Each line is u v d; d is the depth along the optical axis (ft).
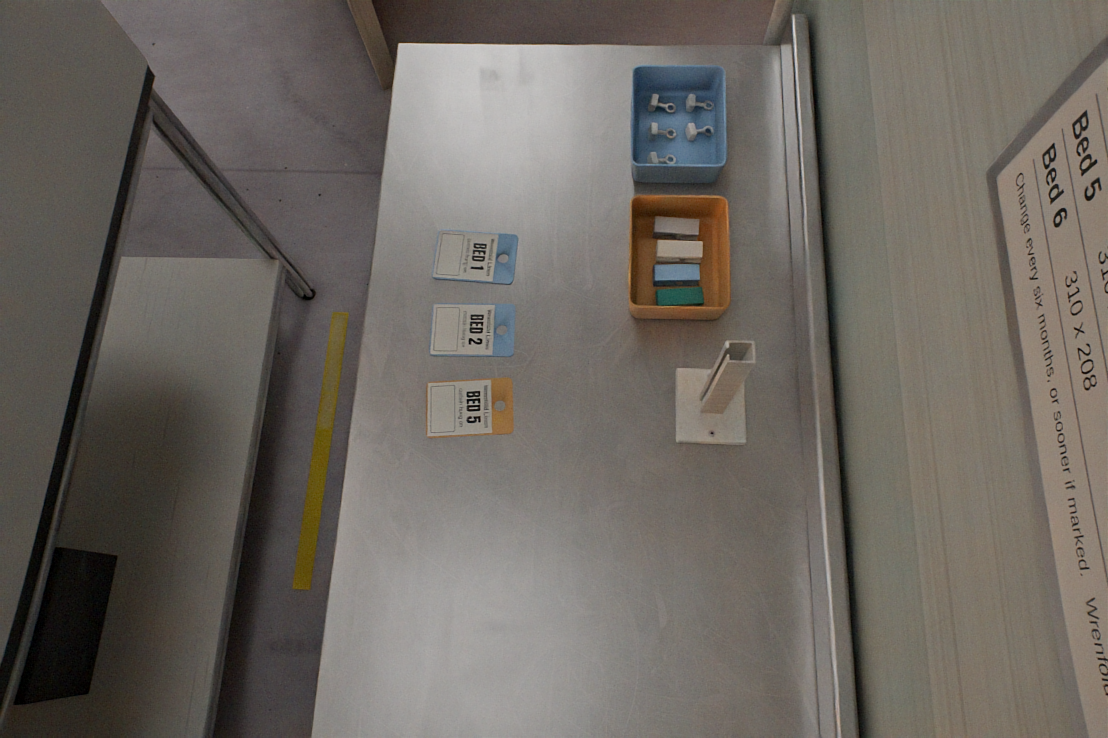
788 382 3.067
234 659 5.512
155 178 6.785
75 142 3.353
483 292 3.243
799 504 2.917
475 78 3.580
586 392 3.087
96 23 3.484
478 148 3.463
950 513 1.963
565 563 2.883
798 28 3.354
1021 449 1.646
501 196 3.383
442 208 3.375
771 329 3.139
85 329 3.466
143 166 6.829
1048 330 1.489
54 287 3.239
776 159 3.383
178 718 4.706
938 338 2.060
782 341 3.121
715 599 2.823
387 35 7.167
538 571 2.878
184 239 6.585
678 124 3.444
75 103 3.350
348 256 6.476
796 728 2.680
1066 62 1.533
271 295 5.565
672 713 2.711
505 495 2.971
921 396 2.156
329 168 6.749
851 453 2.722
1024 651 1.615
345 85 7.013
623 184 3.377
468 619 2.835
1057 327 1.460
